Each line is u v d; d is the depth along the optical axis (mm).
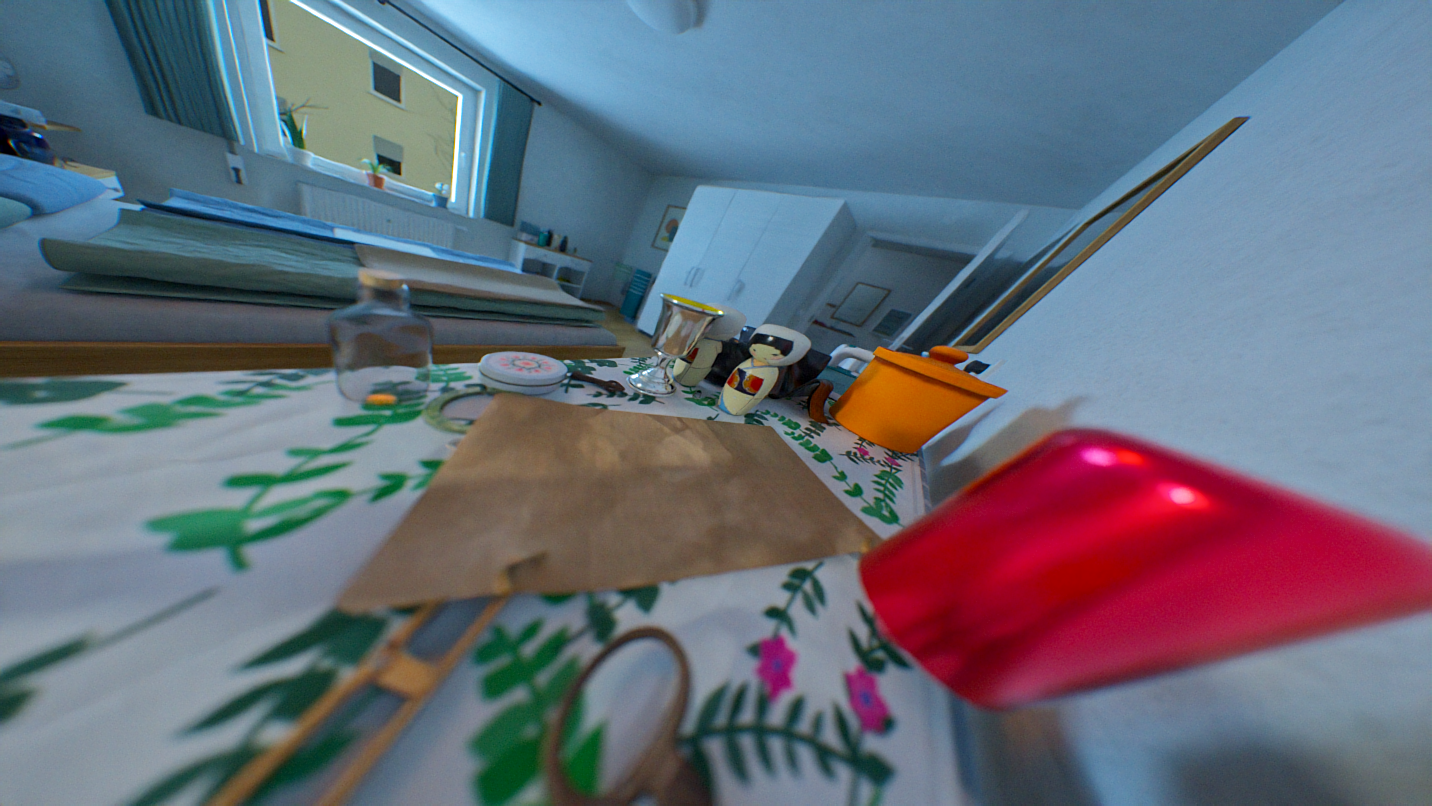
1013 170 1626
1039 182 1652
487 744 73
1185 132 1013
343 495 117
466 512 122
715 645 108
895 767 92
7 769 54
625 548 131
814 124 1790
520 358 244
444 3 1800
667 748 76
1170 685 113
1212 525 62
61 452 102
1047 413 327
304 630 81
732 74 1601
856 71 1331
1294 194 286
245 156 1895
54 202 867
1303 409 148
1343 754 81
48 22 1365
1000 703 88
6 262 634
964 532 98
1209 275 291
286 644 78
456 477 137
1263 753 89
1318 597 56
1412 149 218
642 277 3540
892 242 2376
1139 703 116
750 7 1198
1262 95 632
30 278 614
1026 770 126
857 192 2455
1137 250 499
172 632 74
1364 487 113
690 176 3438
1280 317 196
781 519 182
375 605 83
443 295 1050
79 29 1411
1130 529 70
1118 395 260
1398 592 52
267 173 1986
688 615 115
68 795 54
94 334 608
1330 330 166
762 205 2388
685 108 2074
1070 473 82
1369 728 81
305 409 150
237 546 93
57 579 76
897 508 239
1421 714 77
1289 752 86
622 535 137
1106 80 1039
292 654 77
